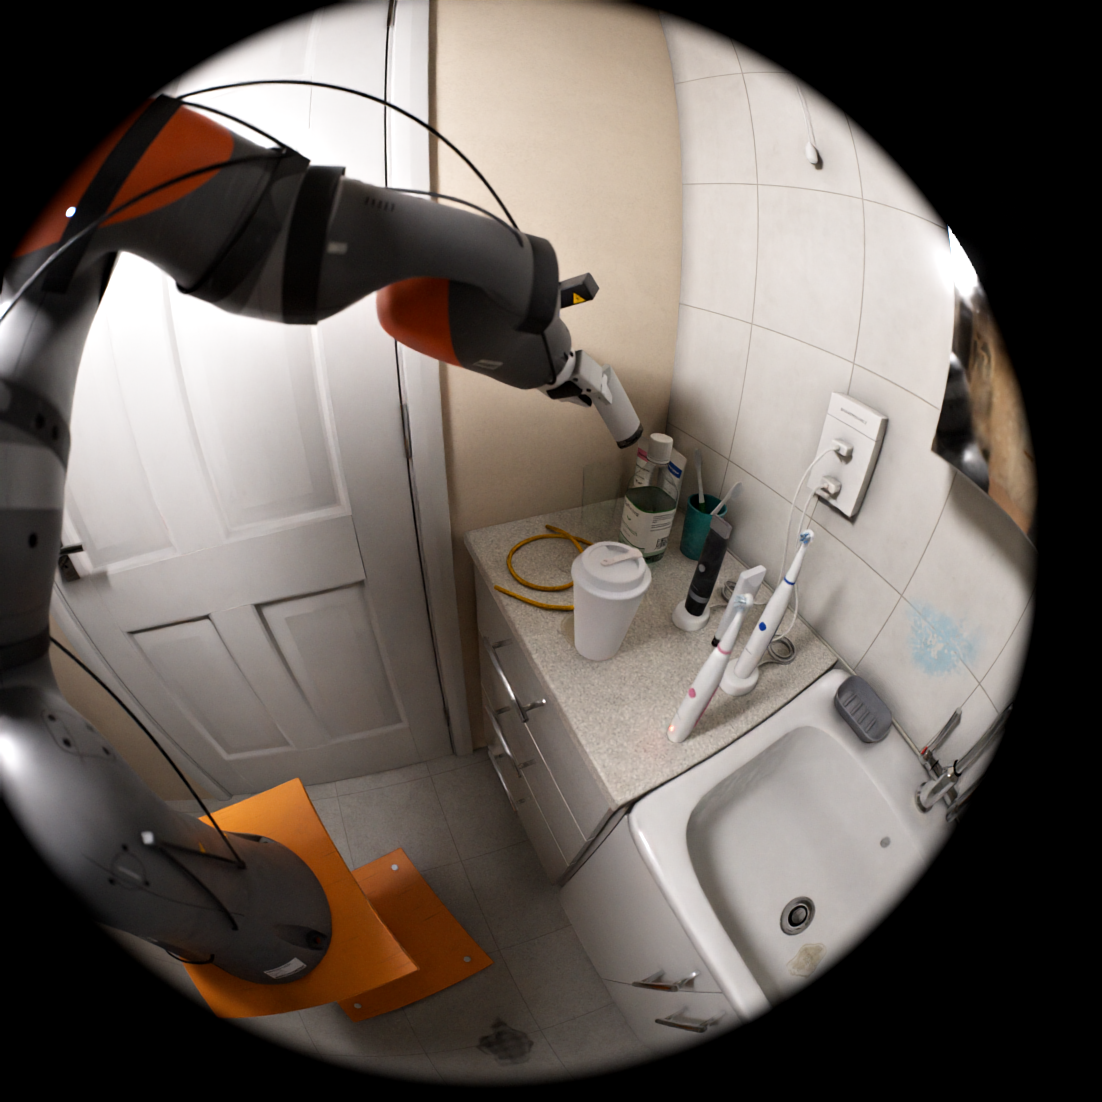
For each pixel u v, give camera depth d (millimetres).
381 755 1159
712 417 710
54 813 96
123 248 149
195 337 477
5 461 109
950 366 184
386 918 810
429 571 828
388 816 1095
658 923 341
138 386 468
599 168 508
